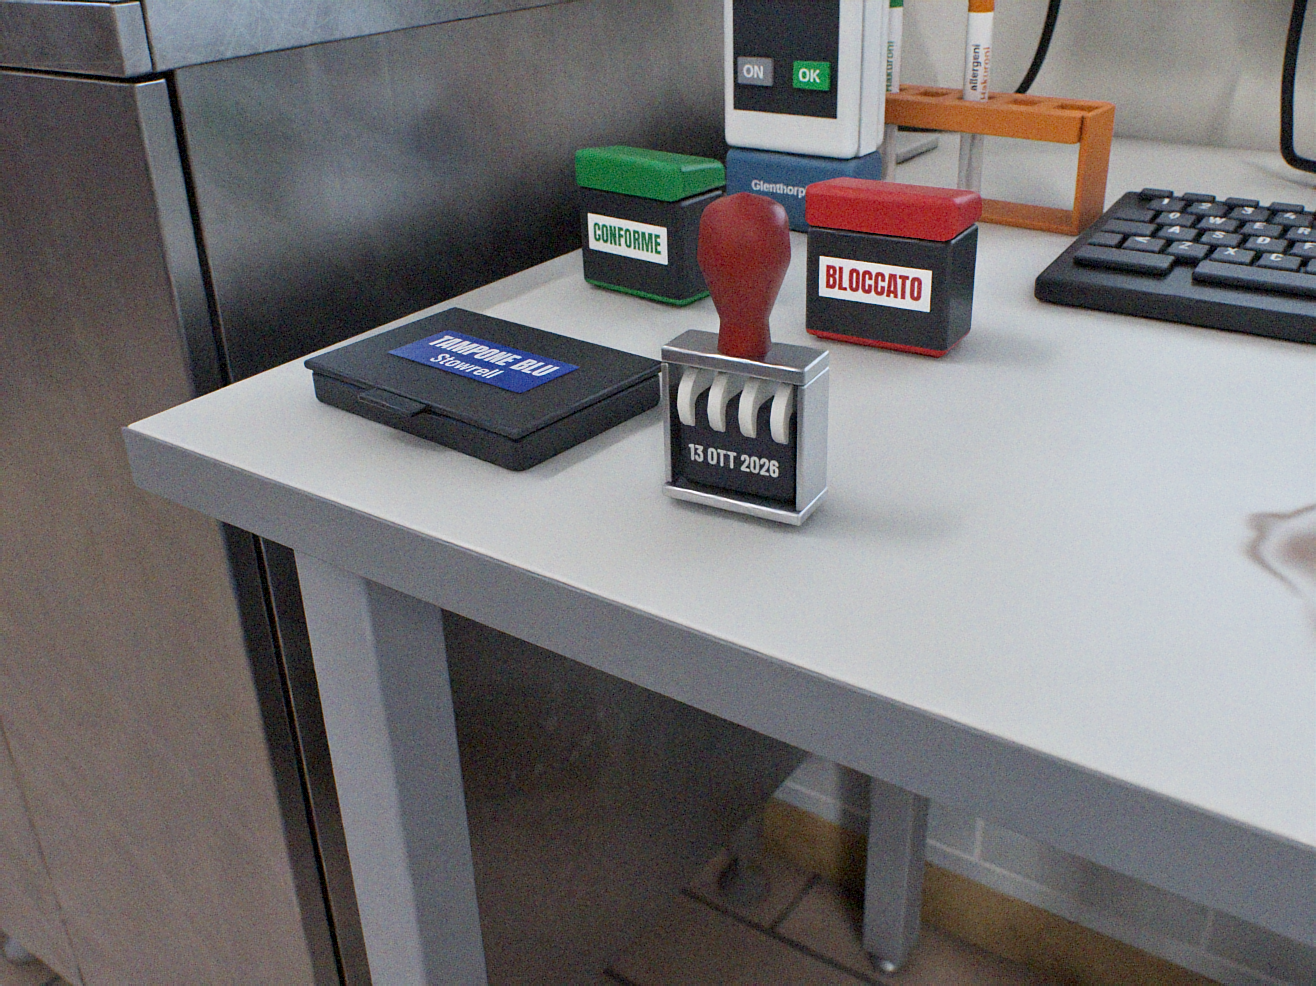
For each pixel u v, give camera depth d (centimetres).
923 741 30.3
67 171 56.8
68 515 69.4
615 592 35.2
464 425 43.0
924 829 112.5
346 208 62.0
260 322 59.5
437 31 64.0
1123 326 52.9
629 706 94.3
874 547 37.0
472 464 42.9
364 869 57.3
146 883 82.8
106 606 70.9
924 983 117.4
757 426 37.4
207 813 73.3
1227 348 50.3
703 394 38.2
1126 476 40.6
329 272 62.1
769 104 65.0
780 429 36.7
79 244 58.5
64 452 66.9
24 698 83.1
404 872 55.4
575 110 73.9
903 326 50.0
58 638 76.3
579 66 73.3
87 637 73.9
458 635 76.5
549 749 87.1
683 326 54.6
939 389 47.5
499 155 69.7
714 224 35.0
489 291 59.8
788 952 121.3
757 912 126.1
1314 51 78.0
